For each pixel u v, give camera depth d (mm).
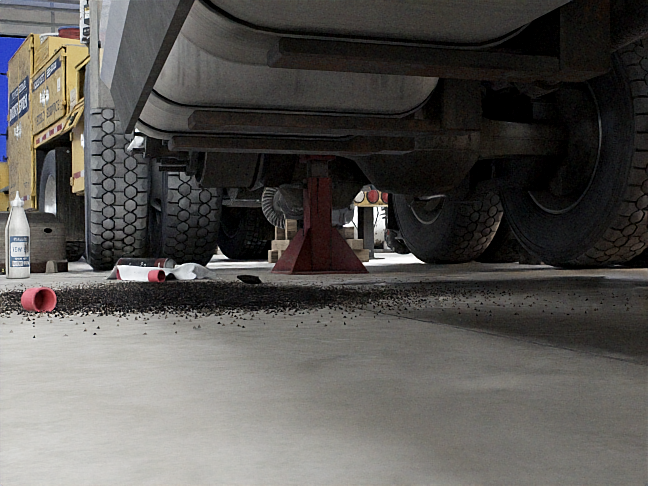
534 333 817
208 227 3810
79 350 715
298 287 1850
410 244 4758
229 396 481
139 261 2807
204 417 421
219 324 954
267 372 574
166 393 493
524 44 2818
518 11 1087
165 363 626
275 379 542
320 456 339
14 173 8919
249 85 1550
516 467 318
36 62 7956
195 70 1517
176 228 3781
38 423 410
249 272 3252
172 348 722
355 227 18955
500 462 326
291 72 1572
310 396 478
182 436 378
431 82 1674
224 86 1536
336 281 2225
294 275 2799
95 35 2211
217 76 1529
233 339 791
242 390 501
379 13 1090
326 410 436
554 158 3278
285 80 1569
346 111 1657
